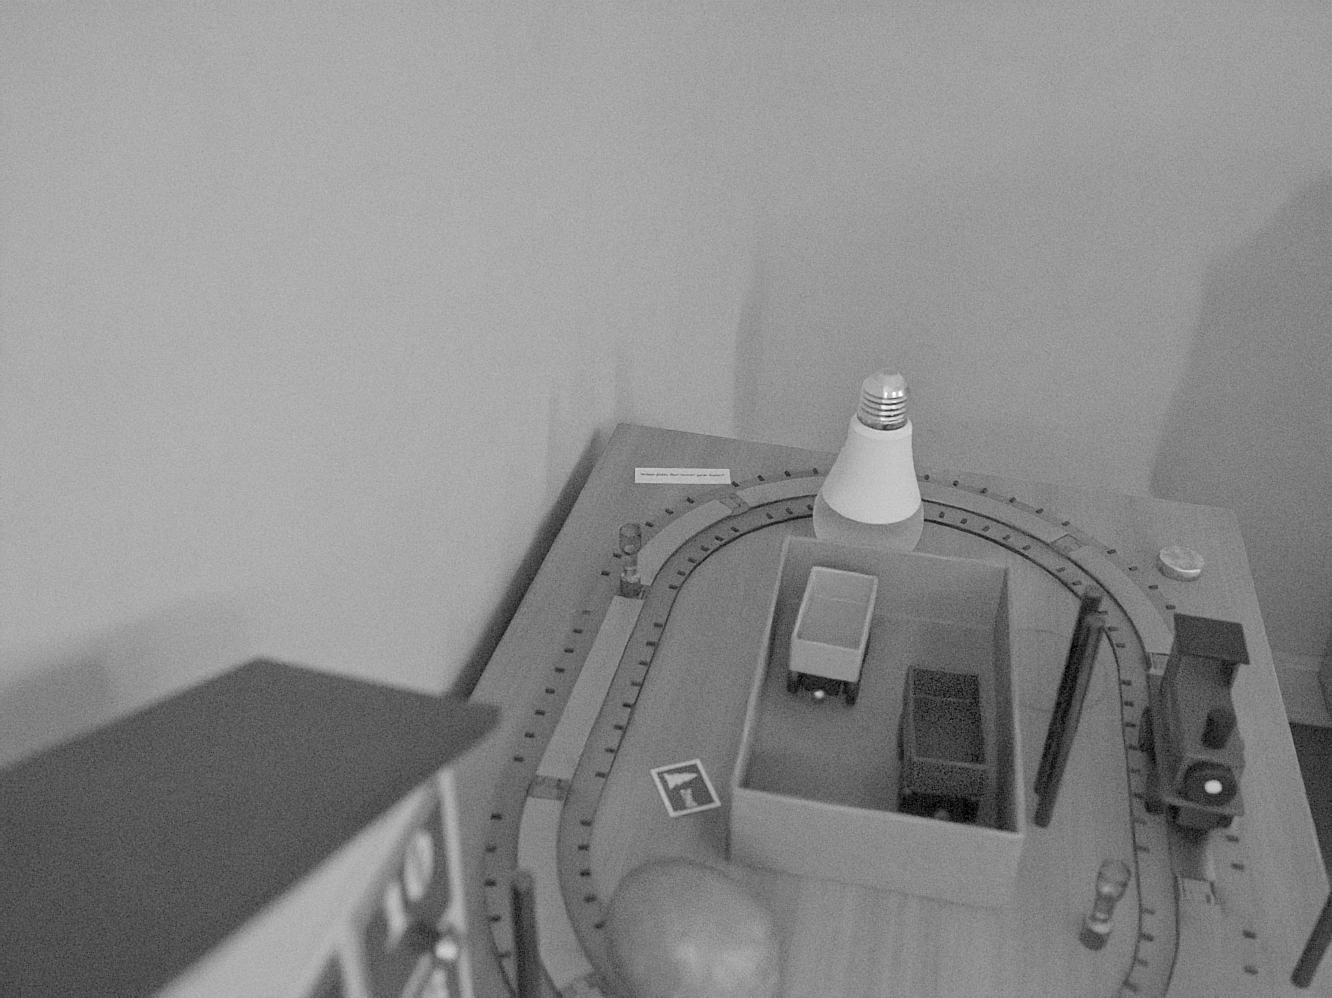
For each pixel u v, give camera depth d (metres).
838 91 1.484
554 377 0.753
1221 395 1.575
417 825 0.298
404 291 0.521
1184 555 0.738
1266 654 0.678
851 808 0.518
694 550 0.734
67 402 0.324
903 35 1.434
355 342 0.483
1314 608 1.704
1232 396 1.572
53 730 0.338
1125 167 1.456
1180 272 1.506
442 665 0.634
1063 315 1.566
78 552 0.337
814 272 1.610
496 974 0.500
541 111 0.657
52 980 0.179
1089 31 1.389
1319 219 1.439
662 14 0.882
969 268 1.561
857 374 1.672
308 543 0.469
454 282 0.573
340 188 0.452
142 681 0.376
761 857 0.543
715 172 1.171
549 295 0.719
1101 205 1.485
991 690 0.643
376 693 0.317
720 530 0.751
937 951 0.515
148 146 0.341
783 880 0.543
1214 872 0.547
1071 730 0.538
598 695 0.623
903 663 0.659
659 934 0.457
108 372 0.338
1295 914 0.536
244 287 0.399
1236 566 0.744
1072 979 0.506
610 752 0.596
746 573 0.725
